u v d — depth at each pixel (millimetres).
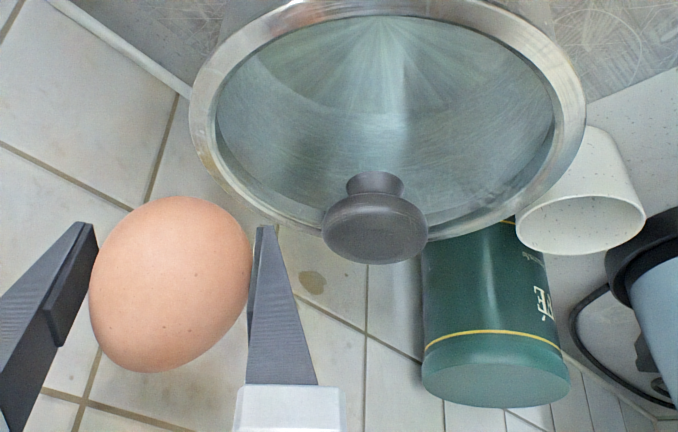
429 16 192
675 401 441
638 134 388
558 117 225
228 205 384
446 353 412
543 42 199
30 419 256
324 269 433
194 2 329
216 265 150
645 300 462
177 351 154
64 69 331
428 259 473
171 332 149
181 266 146
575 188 352
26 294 145
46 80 320
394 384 446
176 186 358
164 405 302
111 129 339
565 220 415
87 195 312
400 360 462
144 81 370
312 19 197
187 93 386
